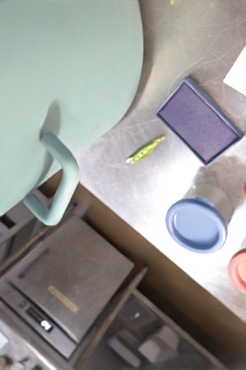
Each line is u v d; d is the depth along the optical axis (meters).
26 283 1.692
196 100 0.377
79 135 0.327
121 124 0.470
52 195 2.262
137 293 1.929
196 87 0.371
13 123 0.227
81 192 2.071
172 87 0.398
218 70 0.359
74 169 0.255
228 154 0.405
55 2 0.247
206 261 0.525
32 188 0.319
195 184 0.456
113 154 0.509
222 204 0.450
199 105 0.378
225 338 2.077
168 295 2.159
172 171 0.465
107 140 0.500
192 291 2.004
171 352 1.909
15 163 0.248
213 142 0.393
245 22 0.321
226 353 2.157
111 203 0.574
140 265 2.148
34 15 0.229
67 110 0.281
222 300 0.554
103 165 0.534
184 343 1.918
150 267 2.102
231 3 0.319
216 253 0.504
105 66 0.313
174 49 0.372
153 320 1.954
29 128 0.244
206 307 2.014
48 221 0.308
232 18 0.325
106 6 0.301
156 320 1.948
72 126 0.301
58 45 0.251
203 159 0.415
